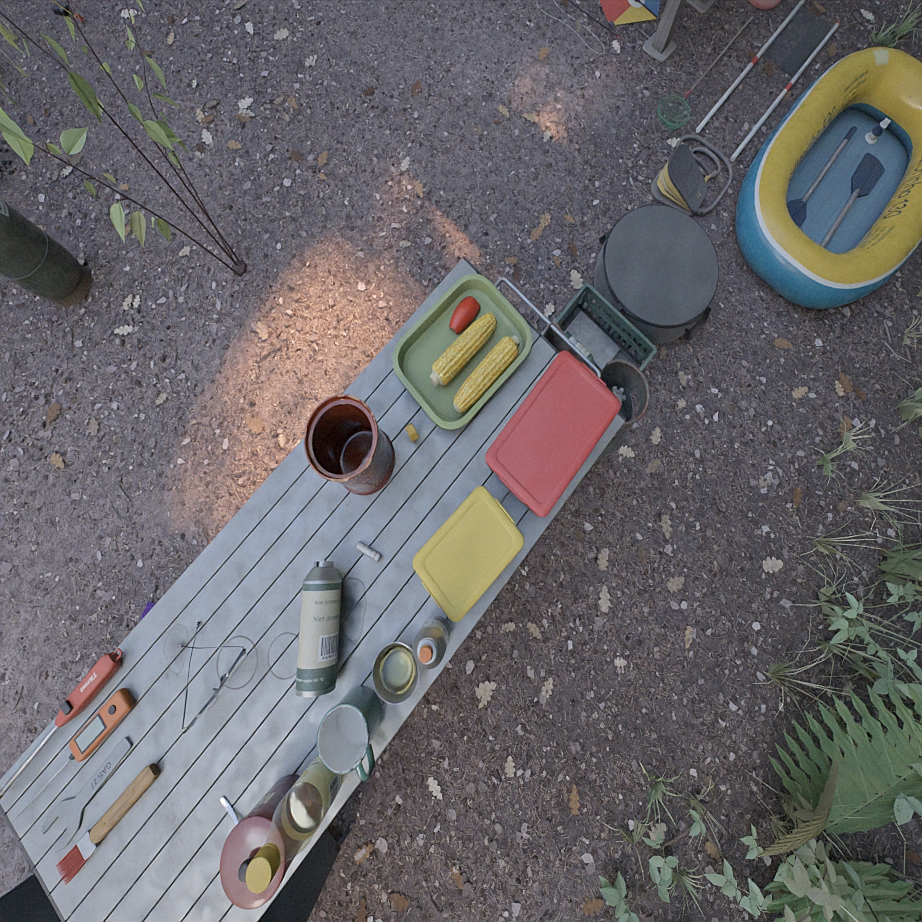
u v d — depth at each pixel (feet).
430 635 1.716
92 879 1.914
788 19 6.295
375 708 1.950
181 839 1.944
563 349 2.649
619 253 5.039
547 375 2.175
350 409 2.016
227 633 2.128
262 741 2.026
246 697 2.071
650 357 4.768
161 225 4.086
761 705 4.442
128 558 4.786
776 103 5.978
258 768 2.003
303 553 2.209
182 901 1.896
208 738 2.031
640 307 4.877
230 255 5.452
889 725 3.416
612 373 3.655
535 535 2.221
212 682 2.082
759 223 5.064
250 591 2.170
